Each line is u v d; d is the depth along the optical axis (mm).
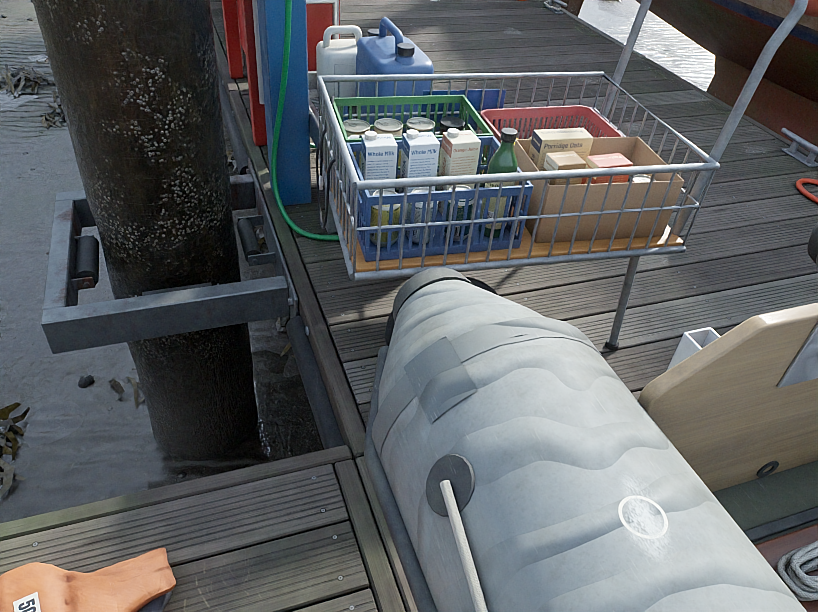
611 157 1475
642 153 1615
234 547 1257
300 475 1392
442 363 812
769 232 2314
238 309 1945
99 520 1279
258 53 2302
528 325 838
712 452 964
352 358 1678
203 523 1289
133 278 1976
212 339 2196
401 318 1006
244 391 2490
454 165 1460
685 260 2137
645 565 591
